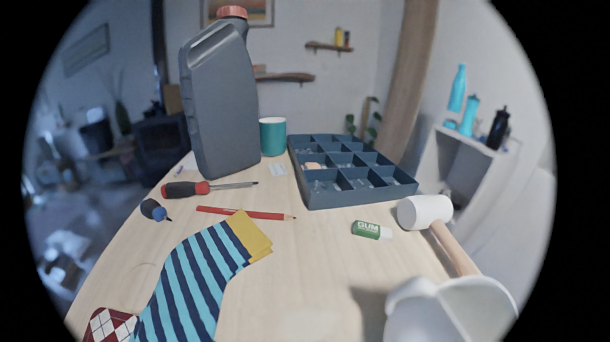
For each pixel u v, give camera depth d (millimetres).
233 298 143
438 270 150
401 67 1073
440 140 700
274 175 361
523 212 343
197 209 254
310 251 199
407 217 210
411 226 199
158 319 99
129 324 88
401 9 902
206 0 1026
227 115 291
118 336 72
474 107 426
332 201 259
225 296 144
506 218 450
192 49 198
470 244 659
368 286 152
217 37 214
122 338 73
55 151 1267
